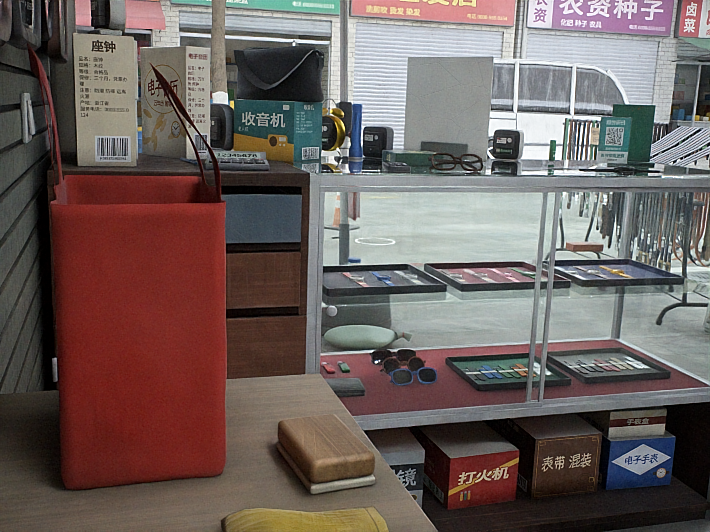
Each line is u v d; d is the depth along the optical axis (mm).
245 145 2107
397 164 1888
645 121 2408
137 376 665
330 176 1775
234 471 717
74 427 658
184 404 683
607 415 2327
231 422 824
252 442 778
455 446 2229
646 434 2352
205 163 1743
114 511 642
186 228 654
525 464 2284
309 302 1820
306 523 608
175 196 866
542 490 2265
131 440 675
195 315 671
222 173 1703
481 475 2198
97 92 1689
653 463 2355
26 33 1018
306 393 913
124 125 1720
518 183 1909
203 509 649
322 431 735
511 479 2234
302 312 1820
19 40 988
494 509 2198
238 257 1739
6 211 1184
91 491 672
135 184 851
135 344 660
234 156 1890
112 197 846
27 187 1485
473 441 2267
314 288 1817
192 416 687
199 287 668
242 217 1724
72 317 639
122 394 663
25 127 1413
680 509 2256
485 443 2257
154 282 656
